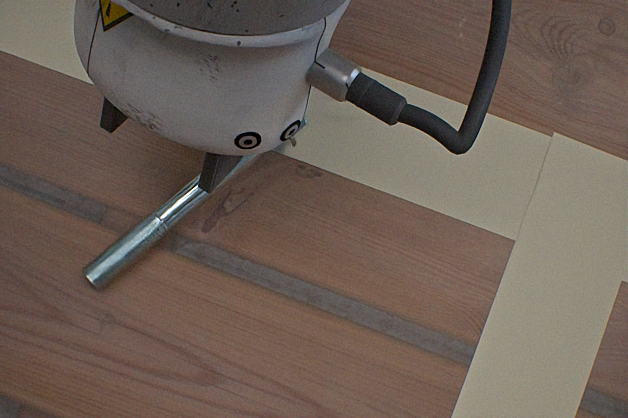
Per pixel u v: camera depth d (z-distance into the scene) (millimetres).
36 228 437
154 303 433
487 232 441
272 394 428
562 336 434
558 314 436
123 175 442
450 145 342
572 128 450
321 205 442
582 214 443
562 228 442
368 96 345
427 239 440
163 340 430
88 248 436
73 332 430
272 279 436
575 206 444
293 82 347
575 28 458
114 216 439
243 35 319
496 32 345
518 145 448
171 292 434
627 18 459
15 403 425
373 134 447
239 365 429
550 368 432
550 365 432
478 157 447
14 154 442
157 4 312
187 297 434
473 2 459
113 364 428
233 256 437
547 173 446
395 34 455
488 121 449
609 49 457
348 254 438
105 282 427
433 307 435
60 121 445
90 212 439
